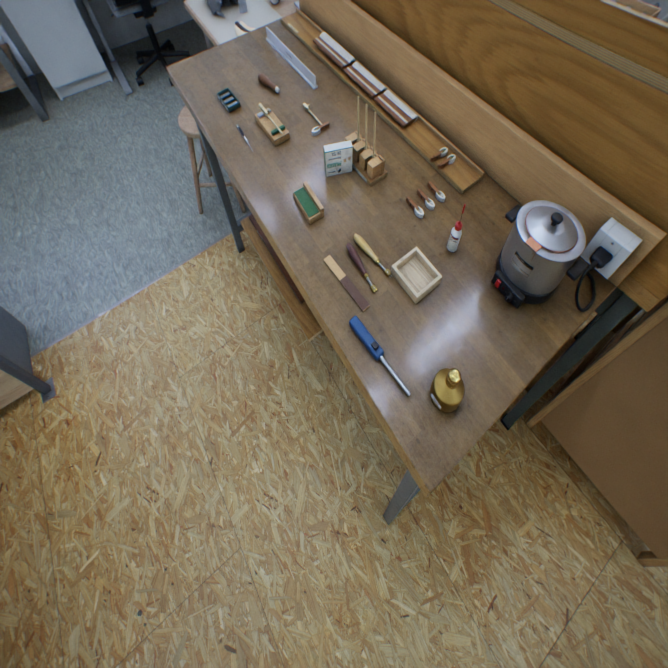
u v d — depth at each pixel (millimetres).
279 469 1482
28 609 1288
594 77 723
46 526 1407
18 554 1368
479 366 734
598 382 1126
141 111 2719
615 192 772
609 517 1366
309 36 1382
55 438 1567
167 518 1405
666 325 890
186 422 1584
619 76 689
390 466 1475
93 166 2428
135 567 1332
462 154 1014
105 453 1530
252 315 1836
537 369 727
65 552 1363
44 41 2559
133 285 1948
